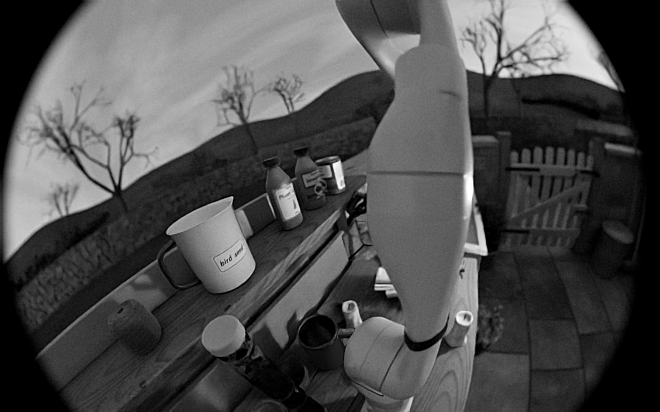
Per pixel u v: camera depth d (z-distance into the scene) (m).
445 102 0.106
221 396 0.362
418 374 0.147
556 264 1.110
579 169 0.828
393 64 0.213
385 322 0.225
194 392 0.305
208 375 0.347
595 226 0.826
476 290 0.531
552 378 0.446
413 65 0.111
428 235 0.126
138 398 0.121
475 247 0.828
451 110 0.107
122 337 0.158
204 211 0.352
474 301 0.499
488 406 0.563
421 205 0.123
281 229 0.485
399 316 0.555
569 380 0.344
